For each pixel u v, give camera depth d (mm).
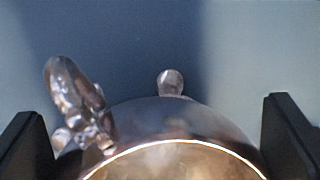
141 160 162
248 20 167
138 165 162
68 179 98
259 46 171
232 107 176
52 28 154
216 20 165
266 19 168
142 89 167
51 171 112
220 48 168
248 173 143
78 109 78
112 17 157
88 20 156
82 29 157
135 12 158
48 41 156
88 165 96
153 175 164
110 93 165
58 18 154
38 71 158
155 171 164
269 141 107
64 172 101
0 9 150
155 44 163
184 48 166
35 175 106
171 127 99
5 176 88
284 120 95
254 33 169
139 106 112
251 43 170
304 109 183
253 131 181
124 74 164
